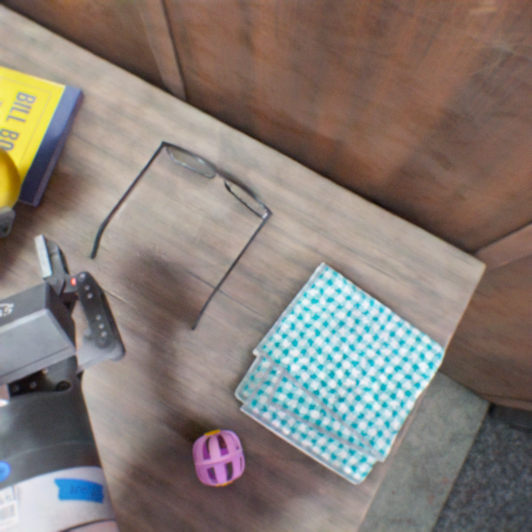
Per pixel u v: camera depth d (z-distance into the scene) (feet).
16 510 0.753
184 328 1.600
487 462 4.163
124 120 1.750
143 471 1.511
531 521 4.067
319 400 1.451
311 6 1.095
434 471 4.157
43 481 0.787
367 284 1.628
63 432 0.857
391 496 4.117
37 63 1.797
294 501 1.493
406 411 1.425
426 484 4.136
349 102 1.352
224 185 1.623
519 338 2.373
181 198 1.690
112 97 1.768
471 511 4.084
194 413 1.546
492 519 4.071
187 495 1.497
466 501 4.100
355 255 1.648
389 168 1.563
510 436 4.205
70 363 0.961
